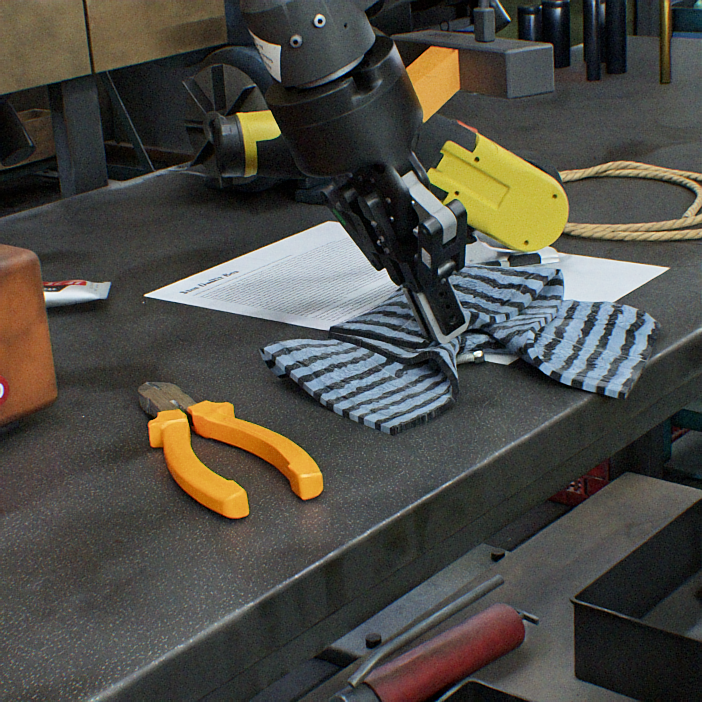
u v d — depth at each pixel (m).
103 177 1.416
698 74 1.725
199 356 0.952
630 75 1.746
